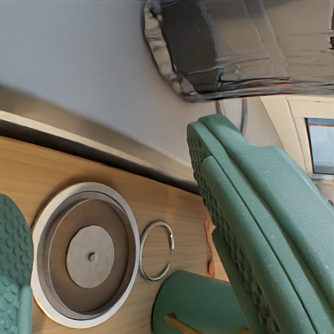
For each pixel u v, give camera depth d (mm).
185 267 387
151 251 310
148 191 294
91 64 78
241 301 56
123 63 92
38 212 179
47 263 177
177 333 303
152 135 115
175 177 356
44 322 186
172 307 309
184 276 341
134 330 293
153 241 312
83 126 91
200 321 291
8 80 53
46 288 183
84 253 216
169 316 279
